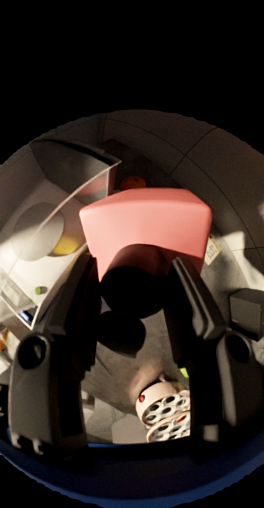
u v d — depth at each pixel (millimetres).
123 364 356
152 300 61
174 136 132
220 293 379
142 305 65
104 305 316
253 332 316
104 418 1478
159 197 64
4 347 999
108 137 201
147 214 62
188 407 365
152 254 66
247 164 95
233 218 258
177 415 251
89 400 378
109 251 82
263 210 163
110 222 69
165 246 71
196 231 63
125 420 1098
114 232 72
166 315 72
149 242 71
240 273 385
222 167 150
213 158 142
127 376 367
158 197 64
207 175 200
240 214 229
